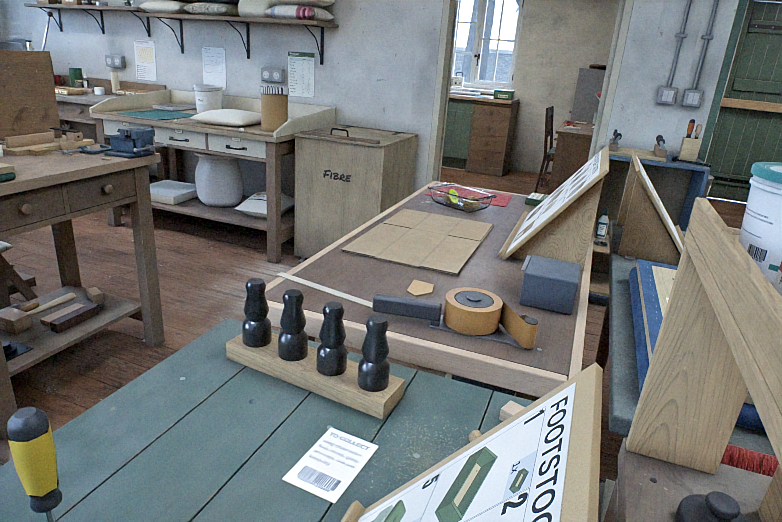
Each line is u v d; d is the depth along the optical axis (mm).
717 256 448
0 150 1884
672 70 2886
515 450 423
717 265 442
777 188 425
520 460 402
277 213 3279
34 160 1872
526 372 886
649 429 662
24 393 1995
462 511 407
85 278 2975
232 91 3960
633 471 649
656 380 639
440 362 940
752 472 660
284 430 735
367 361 776
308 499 624
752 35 5583
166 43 4036
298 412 773
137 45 4134
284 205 3646
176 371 845
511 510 353
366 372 775
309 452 696
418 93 3460
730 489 630
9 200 1625
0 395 1715
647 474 646
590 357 2565
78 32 4311
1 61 1999
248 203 3552
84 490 609
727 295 398
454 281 1220
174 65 4073
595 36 6106
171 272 3139
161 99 4062
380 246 1383
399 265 1288
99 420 723
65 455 657
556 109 6514
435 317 996
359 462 686
